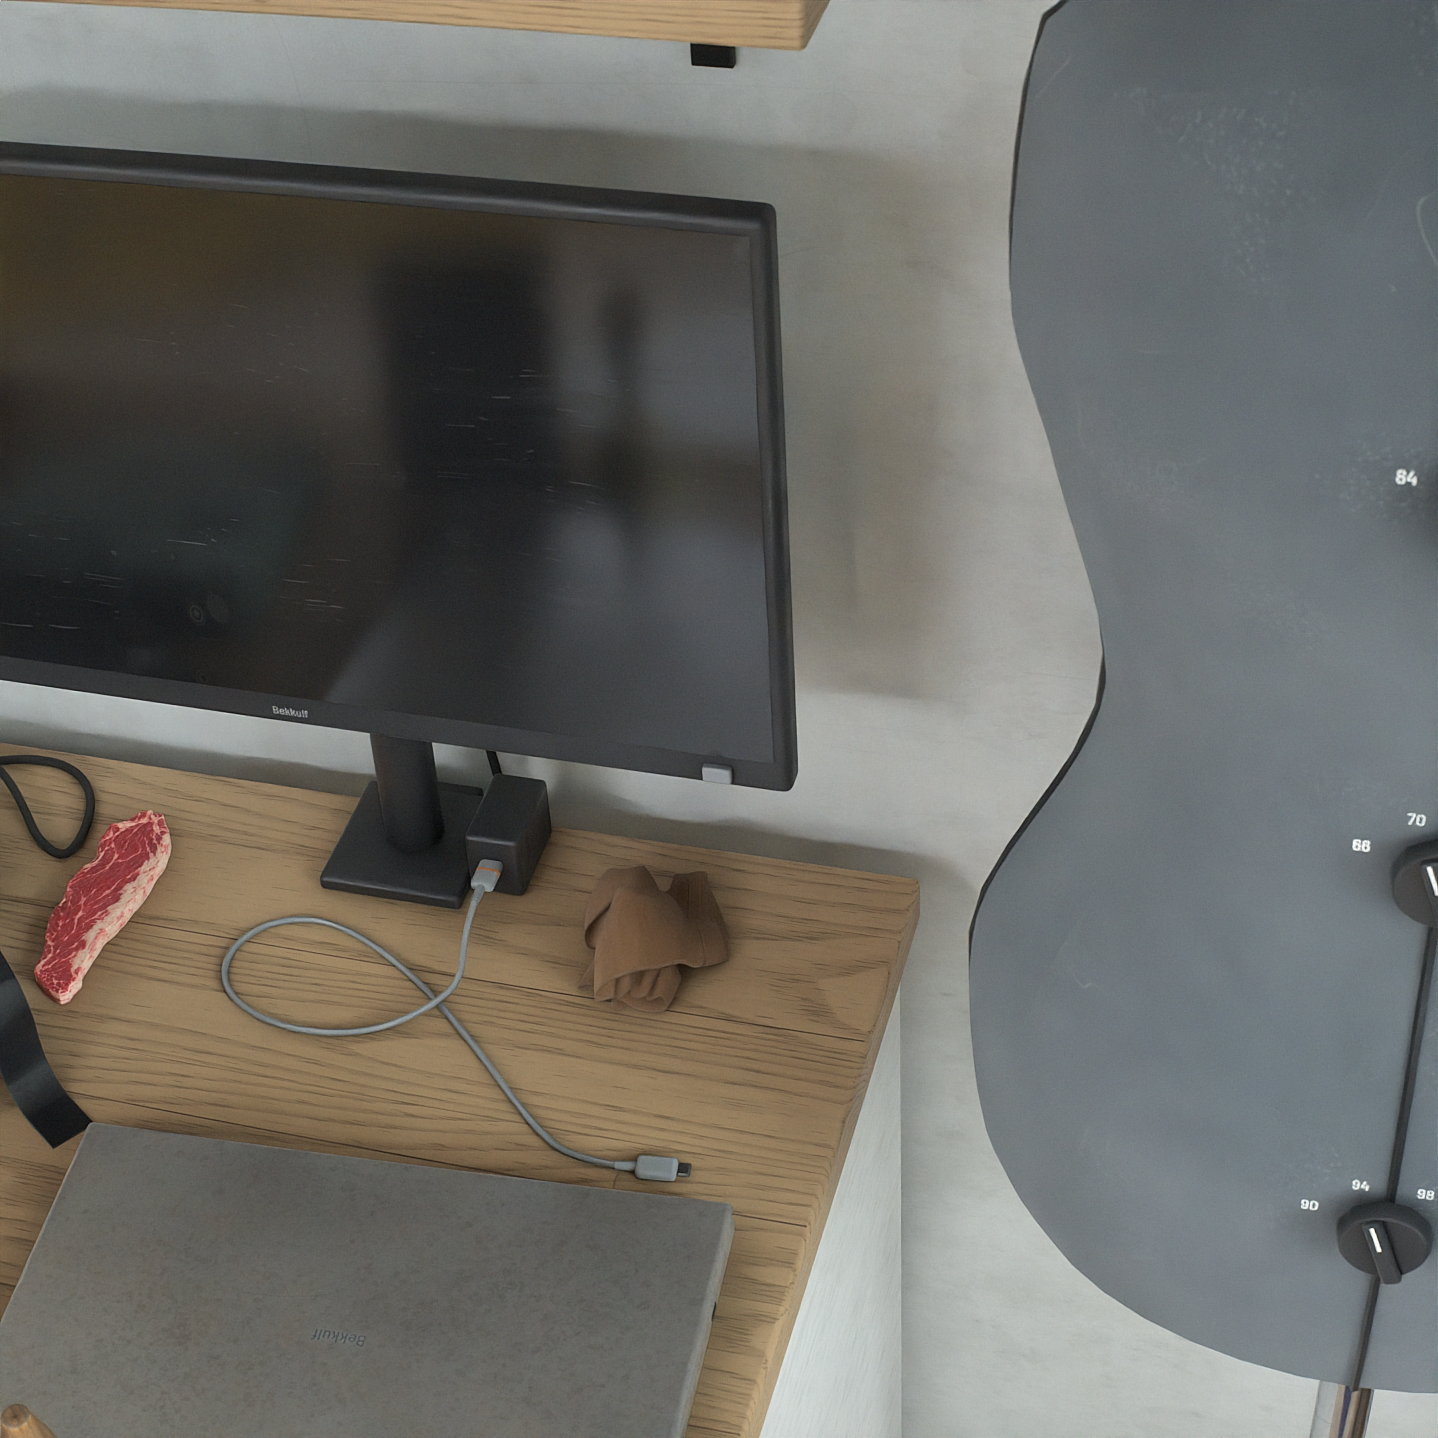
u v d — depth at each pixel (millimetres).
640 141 1341
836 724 1538
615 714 1353
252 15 1349
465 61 1336
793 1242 1349
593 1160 1388
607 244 1188
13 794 1607
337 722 1404
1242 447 930
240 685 1404
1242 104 878
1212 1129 1120
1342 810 1033
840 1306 1532
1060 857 1151
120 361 1294
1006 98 1278
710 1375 1291
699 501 1261
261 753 1664
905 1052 1684
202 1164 1367
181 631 1391
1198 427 936
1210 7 894
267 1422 1247
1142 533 995
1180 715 1055
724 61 1295
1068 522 1416
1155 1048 1122
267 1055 1456
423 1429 1242
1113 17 921
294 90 1370
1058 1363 1835
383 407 1272
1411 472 895
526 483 1279
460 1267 1313
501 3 1045
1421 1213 1104
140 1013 1482
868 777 1556
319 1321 1291
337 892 1548
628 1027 1462
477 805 1582
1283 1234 1134
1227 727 1037
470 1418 1246
